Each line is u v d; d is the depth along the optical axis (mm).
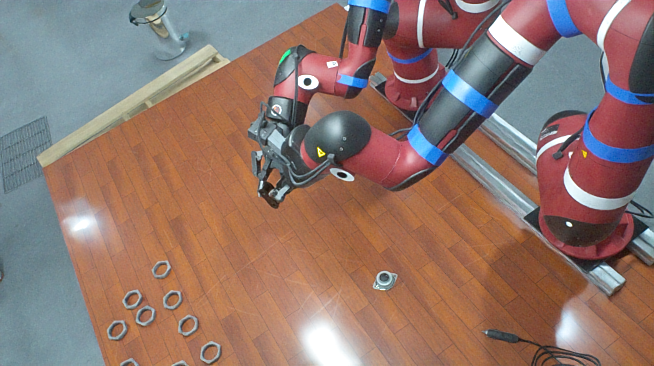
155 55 3457
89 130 2931
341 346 1262
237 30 3427
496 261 1306
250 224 1536
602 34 636
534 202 1381
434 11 1274
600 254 1203
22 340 2356
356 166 871
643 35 592
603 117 692
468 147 1485
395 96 1629
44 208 2826
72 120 3232
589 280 1230
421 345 1223
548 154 977
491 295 1258
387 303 1302
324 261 1410
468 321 1233
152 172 1751
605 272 1199
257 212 1557
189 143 1796
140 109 3105
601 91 2496
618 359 1117
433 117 835
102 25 3826
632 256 1242
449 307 1262
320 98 1791
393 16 1321
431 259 1347
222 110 1861
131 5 3908
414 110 1600
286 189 1038
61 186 1804
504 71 755
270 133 990
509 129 1545
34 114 3353
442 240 1373
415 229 1409
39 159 2871
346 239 1437
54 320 2383
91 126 2948
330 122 846
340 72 1139
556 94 2543
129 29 3715
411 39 1328
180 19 3651
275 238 1488
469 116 809
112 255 1577
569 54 2680
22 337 2365
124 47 3592
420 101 1606
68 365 2232
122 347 1386
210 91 1938
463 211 1411
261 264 1447
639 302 1177
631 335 1140
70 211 1724
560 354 1147
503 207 1392
